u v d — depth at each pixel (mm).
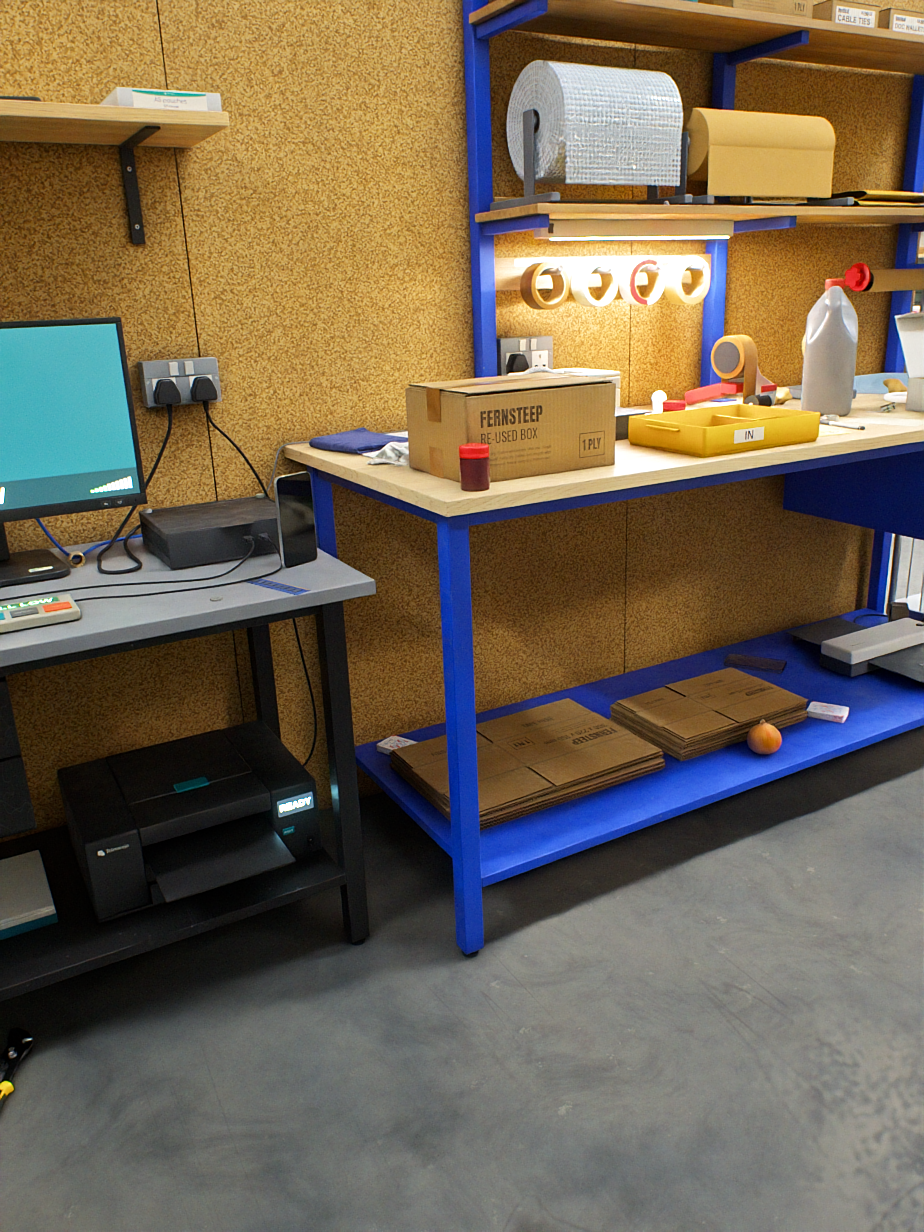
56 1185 1387
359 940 1878
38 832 1993
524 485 1558
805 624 3027
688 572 2775
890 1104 1472
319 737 2312
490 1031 1646
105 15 1711
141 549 1860
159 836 1695
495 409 1554
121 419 1714
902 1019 1639
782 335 2715
